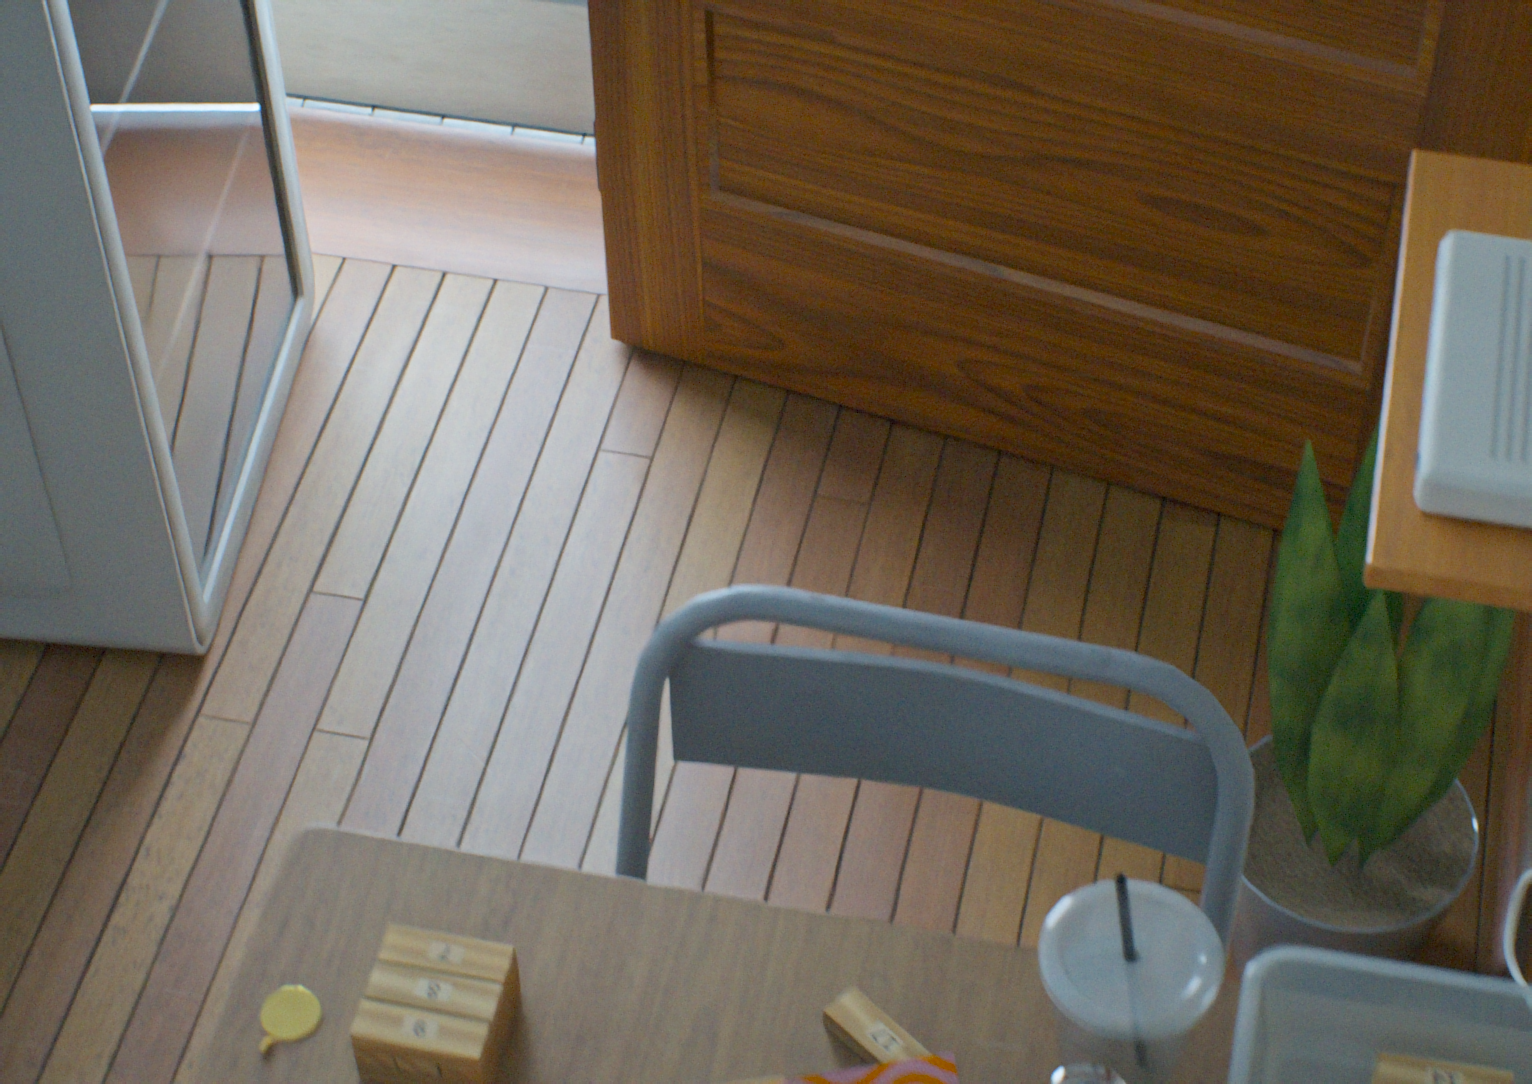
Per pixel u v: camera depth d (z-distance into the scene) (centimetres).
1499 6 240.0
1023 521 295.7
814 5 268.4
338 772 275.5
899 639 183.9
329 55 333.0
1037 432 296.8
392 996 166.1
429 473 300.7
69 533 268.5
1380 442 162.2
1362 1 246.7
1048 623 286.9
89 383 253.3
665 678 189.6
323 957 173.3
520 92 331.1
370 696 281.5
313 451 303.2
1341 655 222.1
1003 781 193.4
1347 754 232.6
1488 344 161.3
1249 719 279.0
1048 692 186.0
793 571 291.9
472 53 328.3
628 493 298.6
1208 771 185.0
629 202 295.9
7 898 266.3
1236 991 171.2
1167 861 268.1
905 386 299.5
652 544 294.0
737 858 268.7
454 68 330.5
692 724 194.6
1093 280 281.2
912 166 279.8
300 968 172.8
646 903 175.7
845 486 299.0
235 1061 168.6
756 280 296.9
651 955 173.2
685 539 294.8
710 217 293.0
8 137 233.0
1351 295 270.1
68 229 239.9
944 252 286.0
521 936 174.2
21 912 265.2
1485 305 163.3
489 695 281.5
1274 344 277.5
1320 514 215.5
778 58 276.6
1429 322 167.6
